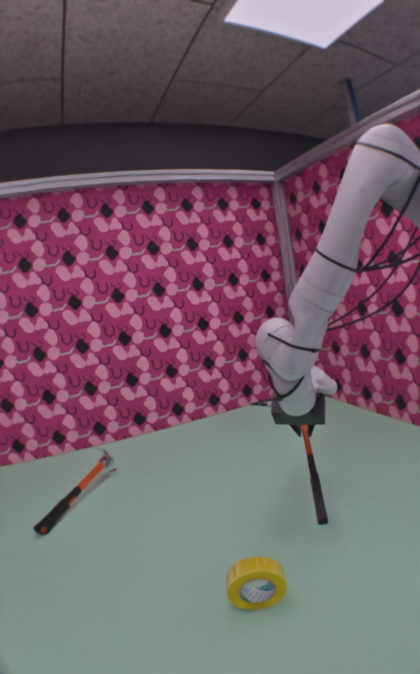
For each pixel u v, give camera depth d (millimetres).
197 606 461
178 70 1520
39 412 1081
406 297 924
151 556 594
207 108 1988
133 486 874
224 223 1308
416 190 388
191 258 1265
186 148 2188
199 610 452
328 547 553
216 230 1297
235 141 2330
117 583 522
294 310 484
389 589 421
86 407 1146
